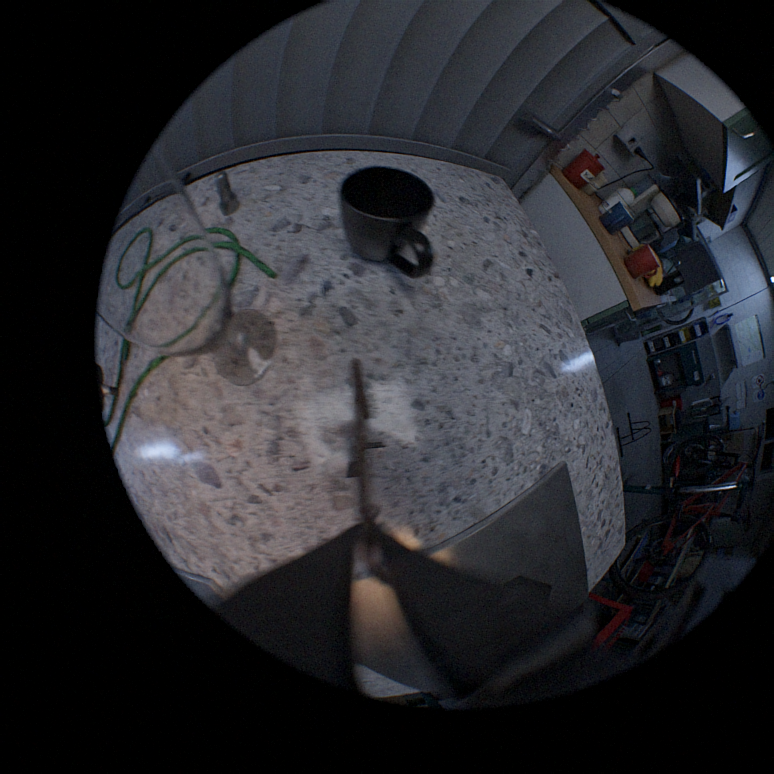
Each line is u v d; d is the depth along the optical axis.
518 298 0.317
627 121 0.335
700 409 1.886
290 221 0.188
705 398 2.004
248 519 0.085
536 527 0.200
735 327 1.473
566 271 0.657
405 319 0.225
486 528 0.177
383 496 0.159
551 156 0.504
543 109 0.339
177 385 0.081
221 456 0.094
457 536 0.168
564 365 0.321
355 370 0.103
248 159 0.204
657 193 0.510
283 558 0.085
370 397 0.185
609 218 0.503
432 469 0.188
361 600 0.091
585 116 0.333
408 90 0.248
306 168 0.215
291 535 0.102
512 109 0.340
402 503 0.164
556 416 0.282
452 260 0.281
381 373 0.197
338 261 0.207
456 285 0.270
